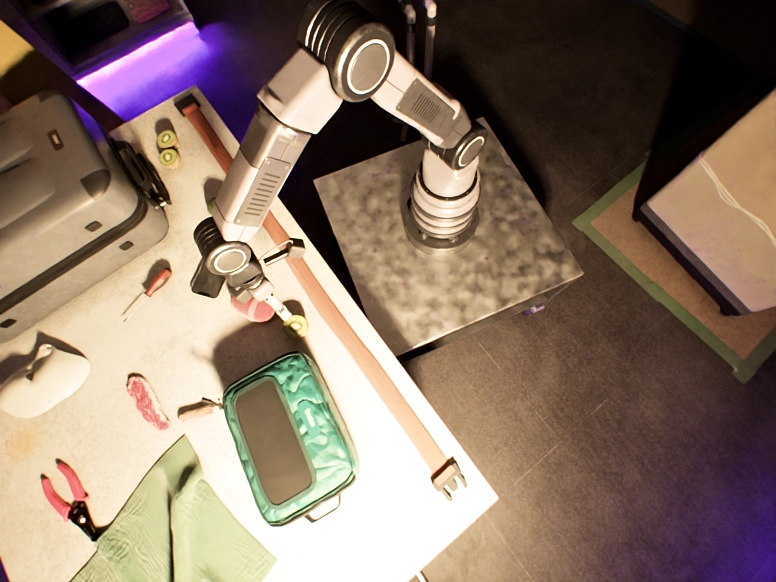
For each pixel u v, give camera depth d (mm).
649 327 1298
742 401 1202
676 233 1277
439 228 876
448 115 556
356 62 353
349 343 760
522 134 1607
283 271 827
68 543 663
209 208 843
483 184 1054
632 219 1442
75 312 818
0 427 739
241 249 462
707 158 1063
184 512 649
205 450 707
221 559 643
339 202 1056
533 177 1530
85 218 686
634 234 1420
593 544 1089
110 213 712
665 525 1096
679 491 1124
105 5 1747
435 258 983
